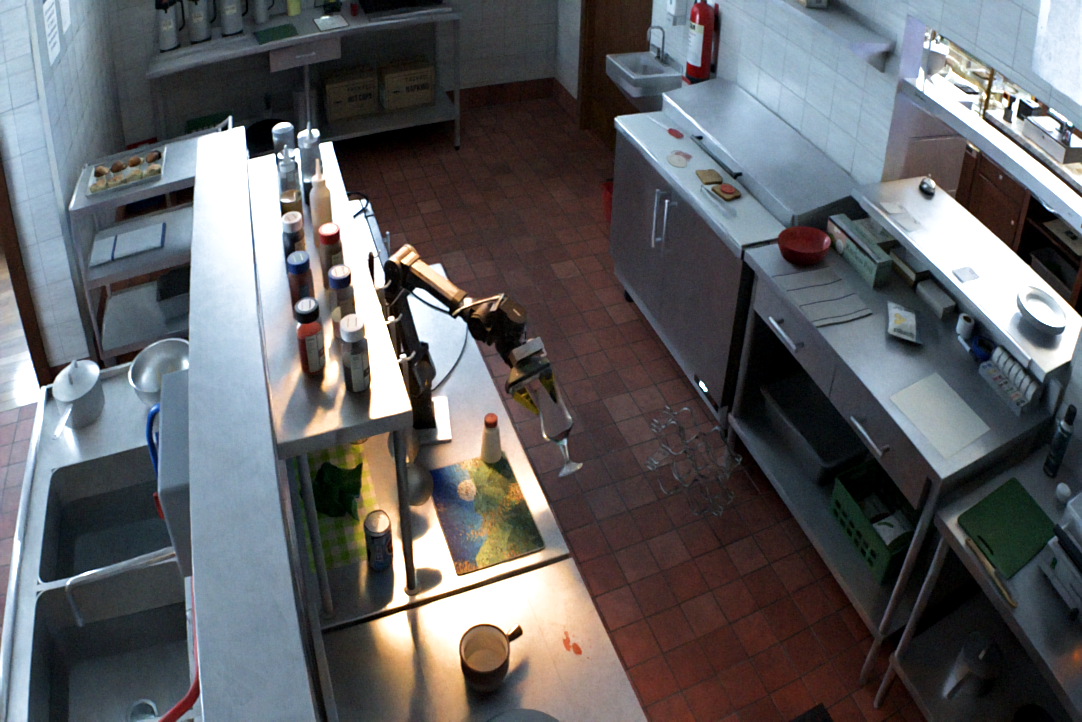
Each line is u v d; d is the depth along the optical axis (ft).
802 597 10.150
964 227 9.874
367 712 5.421
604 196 17.138
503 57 21.313
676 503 11.396
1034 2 7.286
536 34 21.352
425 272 6.803
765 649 9.572
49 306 11.721
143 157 12.398
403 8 17.944
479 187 18.237
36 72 10.035
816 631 9.740
